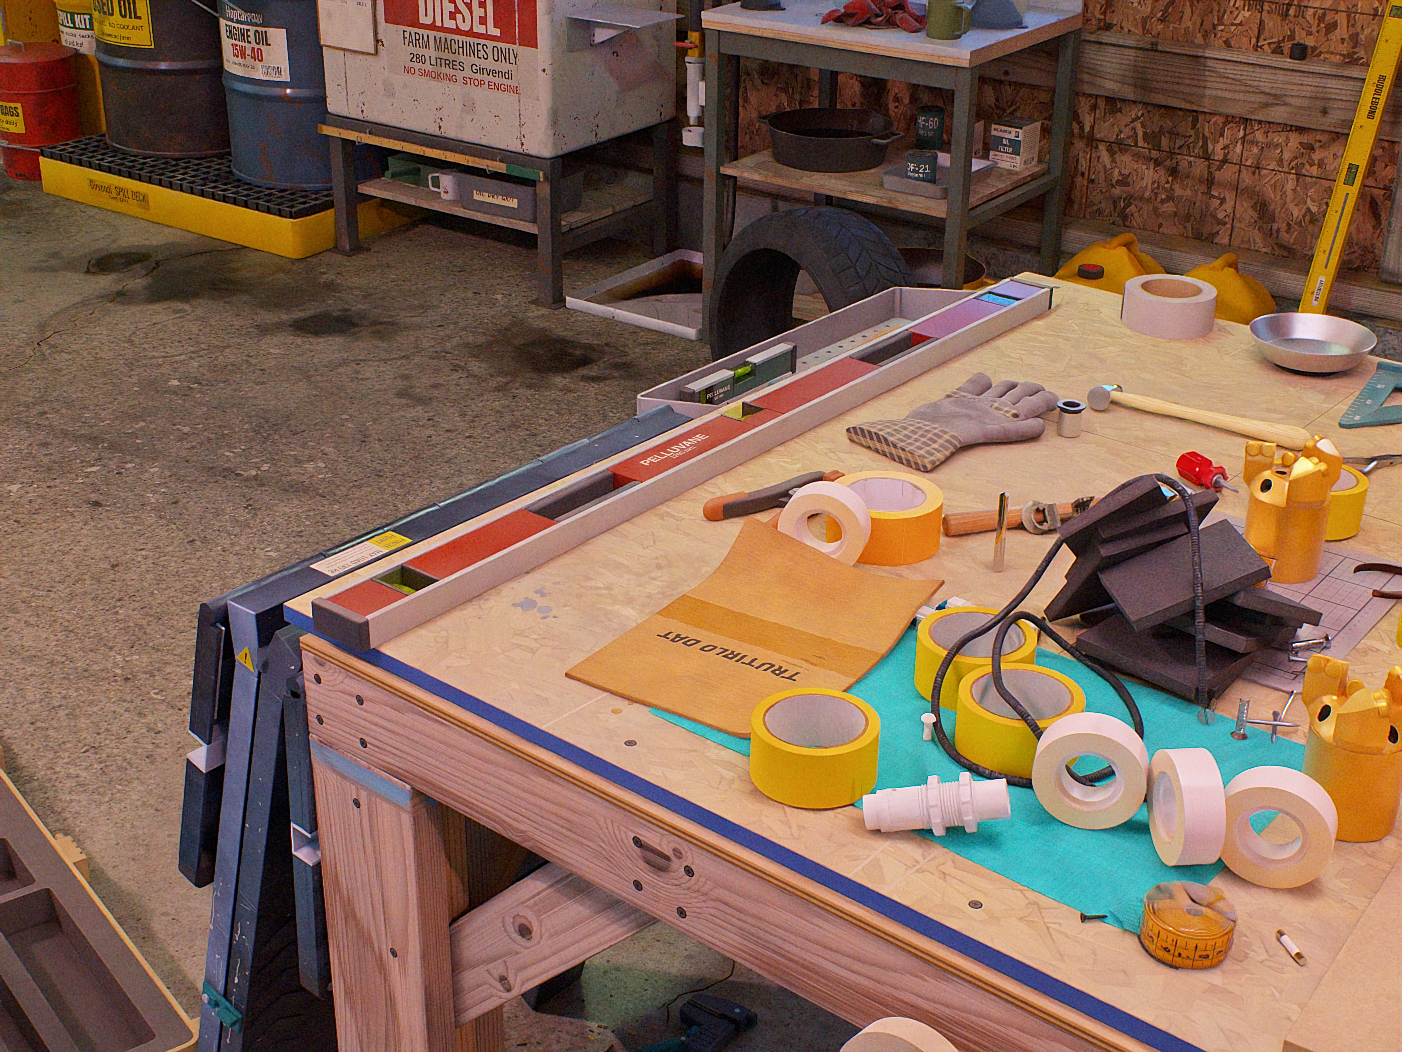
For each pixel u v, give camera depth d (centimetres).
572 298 534.5
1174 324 240.0
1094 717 141.9
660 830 148.5
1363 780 140.2
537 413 467.3
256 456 441.9
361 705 169.8
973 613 164.0
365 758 172.3
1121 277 475.8
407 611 169.5
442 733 163.2
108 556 394.9
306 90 574.2
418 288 551.3
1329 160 469.6
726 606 174.2
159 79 608.2
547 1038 263.8
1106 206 508.6
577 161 594.6
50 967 269.2
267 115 579.8
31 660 356.0
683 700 159.0
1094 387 218.4
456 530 188.9
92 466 435.8
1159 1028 123.8
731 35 473.2
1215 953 128.8
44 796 315.7
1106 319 247.3
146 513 413.7
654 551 185.2
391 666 166.8
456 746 162.5
